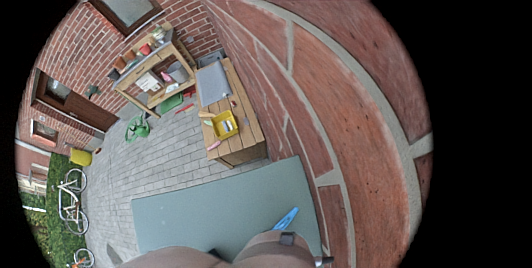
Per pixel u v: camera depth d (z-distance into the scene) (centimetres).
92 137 220.6
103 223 178.5
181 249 6.4
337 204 10.4
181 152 153.6
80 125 186.6
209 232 22.7
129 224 153.3
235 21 23.4
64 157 222.1
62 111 137.9
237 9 16.1
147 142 180.0
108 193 189.7
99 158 236.6
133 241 143.3
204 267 5.1
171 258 5.2
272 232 12.9
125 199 168.0
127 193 169.3
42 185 331.9
